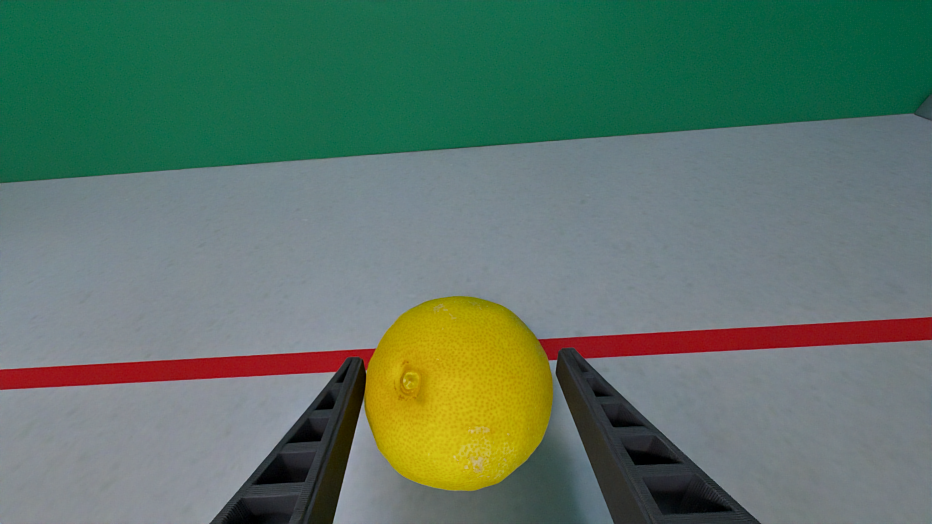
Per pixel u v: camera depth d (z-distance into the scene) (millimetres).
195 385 246
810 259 290
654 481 68
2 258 382
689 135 473
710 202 358
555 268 305
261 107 453
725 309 259
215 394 240
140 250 373
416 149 499
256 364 255
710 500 65
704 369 226
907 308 248
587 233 337
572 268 303
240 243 368
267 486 67
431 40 401
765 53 415
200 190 464
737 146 440
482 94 445
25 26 386
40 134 476
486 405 83
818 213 332
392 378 89
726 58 418
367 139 487
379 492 189
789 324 246
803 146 428
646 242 321
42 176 523
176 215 421
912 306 249
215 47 403
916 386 208
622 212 357
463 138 488
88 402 243
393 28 392
